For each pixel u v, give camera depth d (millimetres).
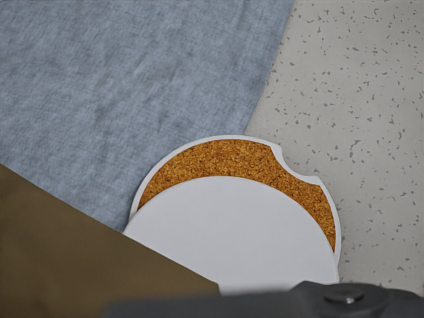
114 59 269
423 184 258
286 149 260
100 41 272
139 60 270
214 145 249
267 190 235
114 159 253
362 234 249
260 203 232
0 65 266
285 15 282
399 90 273
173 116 261
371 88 273
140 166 252
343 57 278
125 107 261
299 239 228
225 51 273
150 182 242
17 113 258
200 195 232
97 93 263
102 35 274
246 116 263
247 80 269
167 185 242
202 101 264
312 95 270
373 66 277
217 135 259
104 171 251
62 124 257
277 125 264
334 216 243
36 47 270
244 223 229
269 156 249
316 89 271
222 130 260
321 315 120
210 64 271
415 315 117
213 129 260
